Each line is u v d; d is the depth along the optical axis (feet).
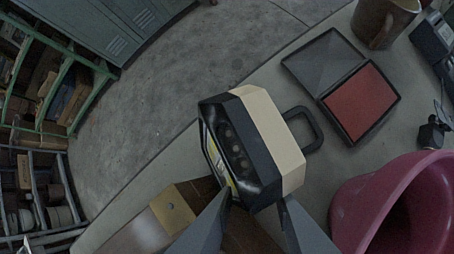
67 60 2.647
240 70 3.394
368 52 0.614
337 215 0.398
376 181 0.260
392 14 0.366
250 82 0.711
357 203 0.270
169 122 3.551
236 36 3.567
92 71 4.124
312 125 0.604
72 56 2.584
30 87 2.494
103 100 4.272
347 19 0.661
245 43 3.484
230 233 0.388
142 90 3.903
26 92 2.448
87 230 0.806
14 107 2.560
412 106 0.527
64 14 1.751
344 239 0.244
